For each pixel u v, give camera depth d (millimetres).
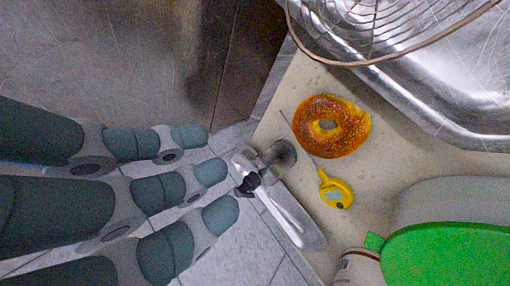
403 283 163
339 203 256
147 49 222
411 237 142
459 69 151
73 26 170
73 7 162
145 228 307
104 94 226
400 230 149
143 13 196
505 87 141
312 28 177
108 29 186
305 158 290
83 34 177
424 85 160
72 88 201
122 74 223
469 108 151
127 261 73
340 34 166
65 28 168
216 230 105
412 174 198
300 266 385
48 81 185
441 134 144
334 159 254
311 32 179
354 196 254
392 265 163
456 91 155
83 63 192
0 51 156
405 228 146
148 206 98
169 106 311
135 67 227
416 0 152
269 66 459
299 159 300
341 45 152
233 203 118
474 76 147
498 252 115
